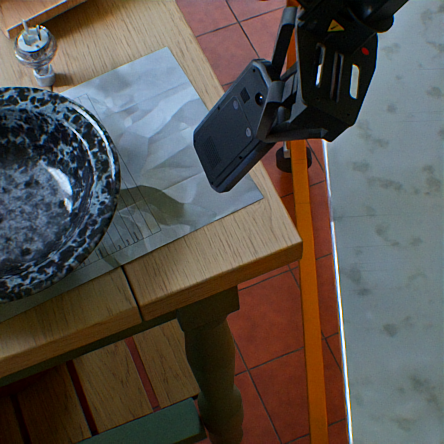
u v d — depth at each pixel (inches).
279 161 69.23
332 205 31.20
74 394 55.98
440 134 32.37
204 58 36.65
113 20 37.97
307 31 24.11
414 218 30.76
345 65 24.26
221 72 76.07
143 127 35.11
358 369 28.26
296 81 24.38
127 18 37.98
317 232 68.13
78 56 37.12
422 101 33.13
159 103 35.63
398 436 27.11
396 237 30.45
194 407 55.15
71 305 31.62
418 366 28.17
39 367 37.95
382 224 30.72
